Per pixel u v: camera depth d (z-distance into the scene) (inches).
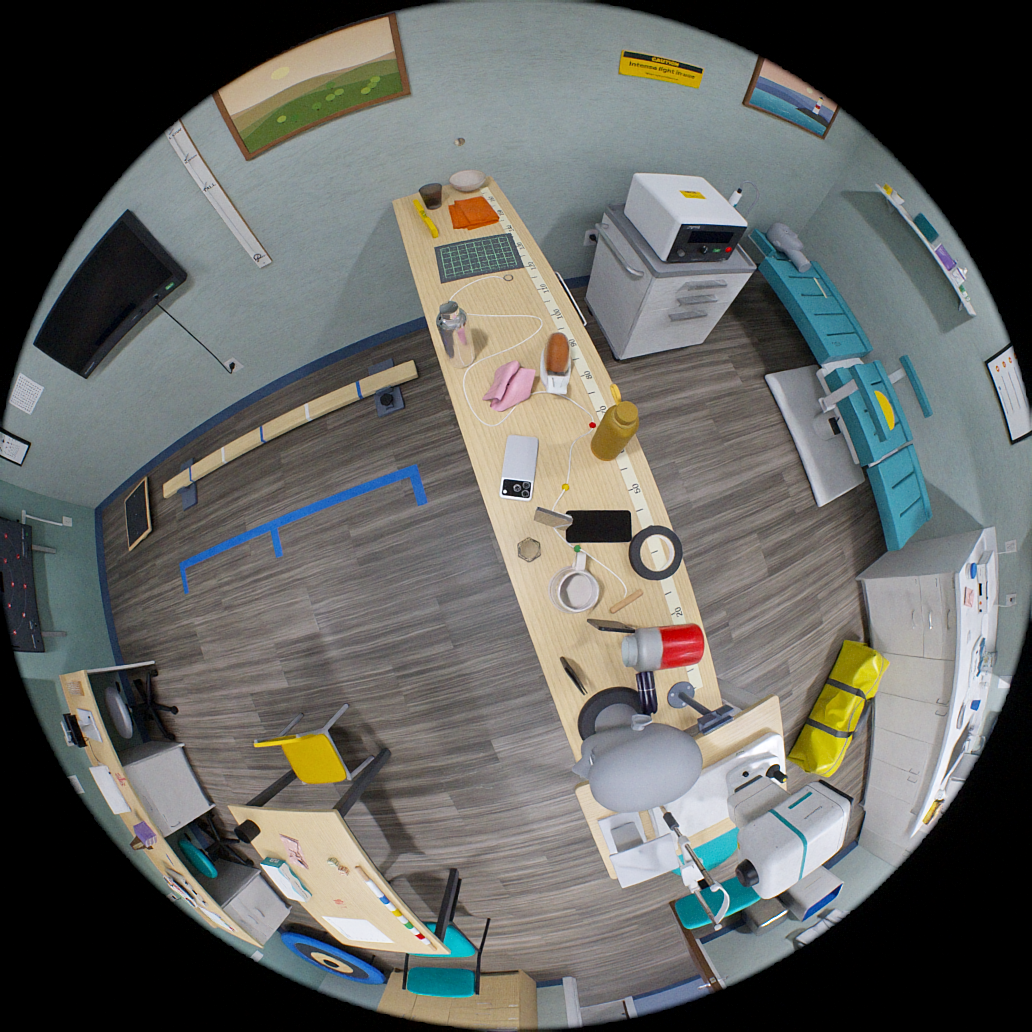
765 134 31.21
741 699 43.68
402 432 73.86
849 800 17.80
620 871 27.93
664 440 73.28
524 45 17.73
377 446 73.51
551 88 26.61
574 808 62.47
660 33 12.17
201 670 66.30
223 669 66.55
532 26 13.73
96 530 68.28
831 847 15.88
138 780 37.71
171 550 70.63
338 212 40.03
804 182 42.47
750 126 30.20
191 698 65.01
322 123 23.14
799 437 71.47
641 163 43.45
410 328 75.84
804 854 16.15
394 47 13.87
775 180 44.23
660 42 14.54
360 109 23.39
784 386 73.33
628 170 45.16
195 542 70.91
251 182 26.67
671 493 71.73
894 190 22.31
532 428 35.89
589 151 40.27
